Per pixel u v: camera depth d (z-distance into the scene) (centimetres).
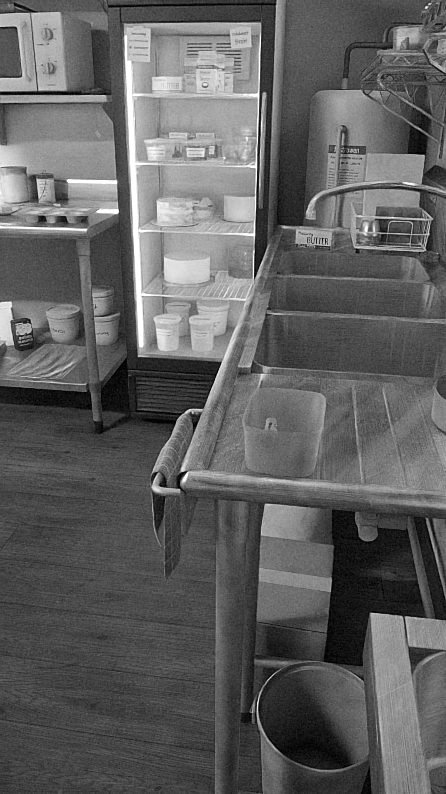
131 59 210.0
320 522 170.8
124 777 128.6
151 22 204.1
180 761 132.2
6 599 176.0
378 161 202.3
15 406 290.7
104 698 146.5
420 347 133.3
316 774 104.8
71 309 303.4
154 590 180.5
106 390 308.5
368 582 184.6
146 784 127.3
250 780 128.4
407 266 191.9
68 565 189.8
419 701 54.5
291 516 168.8
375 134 226.2
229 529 77.4
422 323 131.1
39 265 314.3
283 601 140.3
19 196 280.5
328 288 164.9
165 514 88.2
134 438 264.0
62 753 133.3
